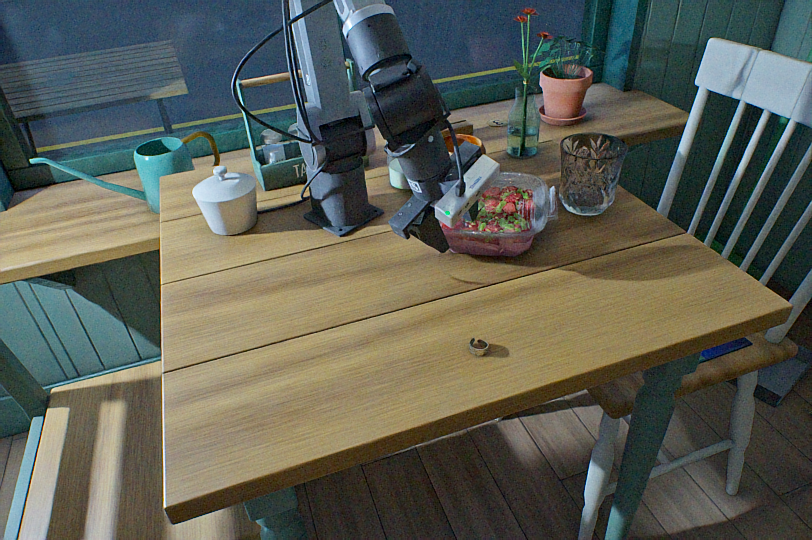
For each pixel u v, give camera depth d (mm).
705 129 1792
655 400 808
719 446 1186
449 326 672
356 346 654
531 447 1421
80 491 864
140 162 1131
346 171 811
